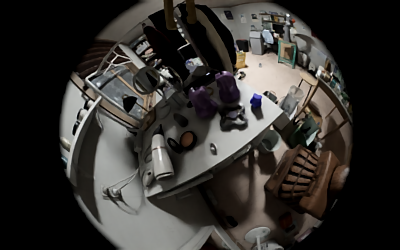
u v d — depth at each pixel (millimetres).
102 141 230
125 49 709
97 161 154
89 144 131
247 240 340
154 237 130
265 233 310
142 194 309
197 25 225
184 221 371
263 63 1391
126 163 341
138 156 433
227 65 532
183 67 462
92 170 102
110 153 260
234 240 398
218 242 240
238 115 295
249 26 1253
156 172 232
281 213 396
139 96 1018
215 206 753
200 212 569
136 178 347
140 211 214
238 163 886
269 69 1249
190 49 2473
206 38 330
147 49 1482
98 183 104
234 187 788
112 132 328
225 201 747
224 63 517
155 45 229
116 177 226
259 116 263
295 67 978
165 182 292
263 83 1168
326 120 403
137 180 345
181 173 285
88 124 129
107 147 254
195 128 342
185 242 202
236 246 303
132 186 287
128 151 403
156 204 335
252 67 1441
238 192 747
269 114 250
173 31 278
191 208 537
